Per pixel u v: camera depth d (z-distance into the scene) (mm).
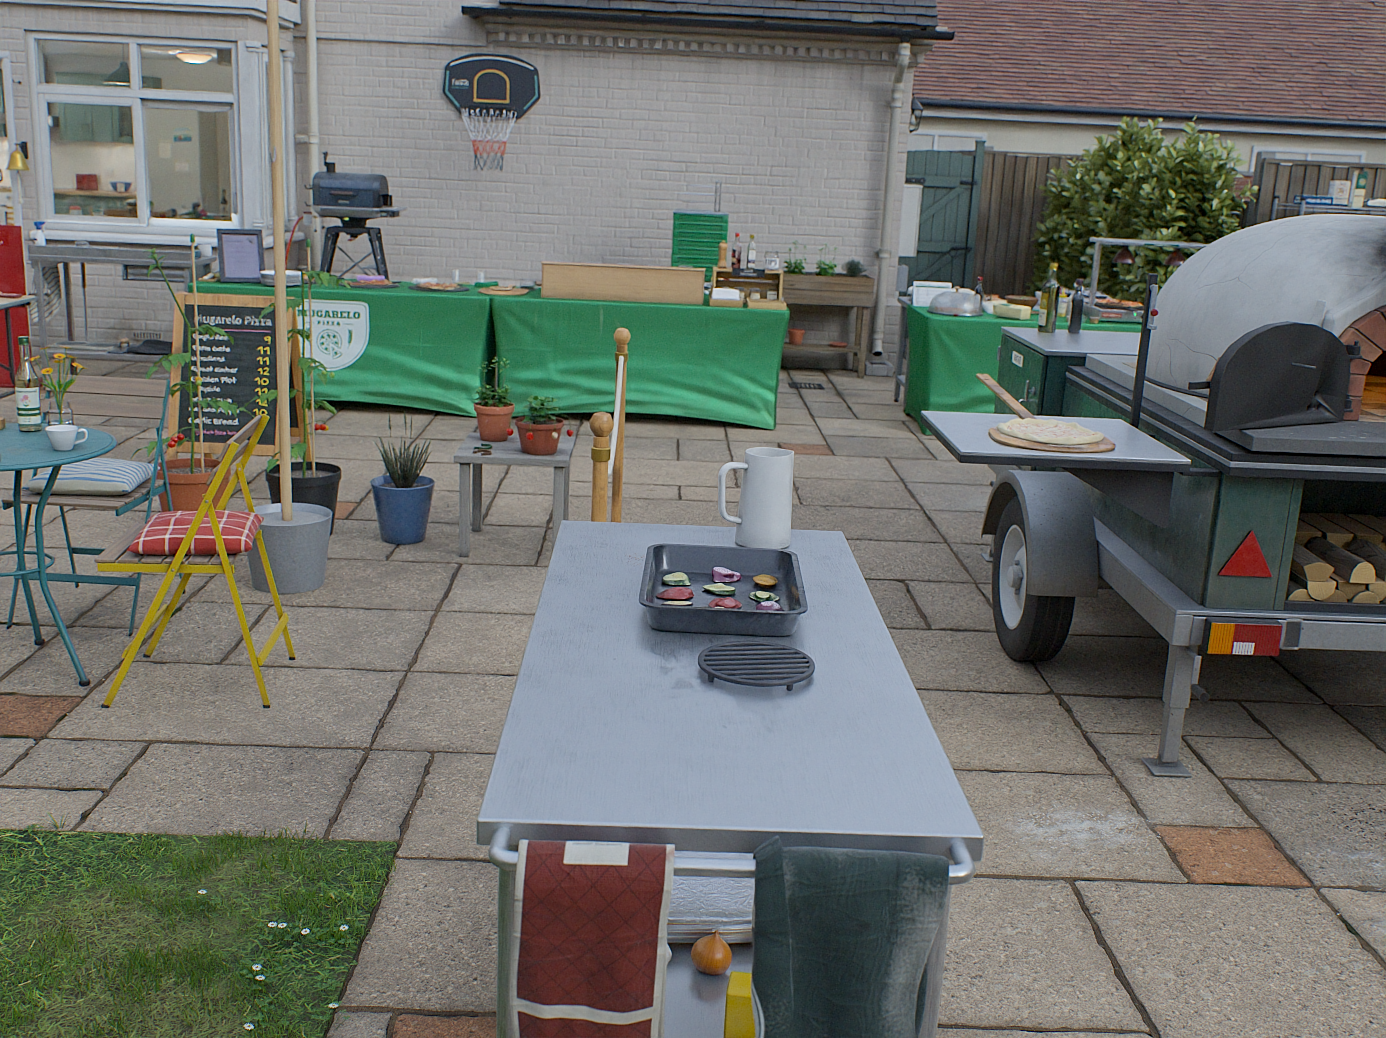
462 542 5653
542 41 10587
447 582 5339
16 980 2732
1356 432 3728
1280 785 3896
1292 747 4162
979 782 3823
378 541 5836
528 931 1551
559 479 5595
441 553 5709
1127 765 3980
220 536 3942
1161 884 3321
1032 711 4343
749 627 2264
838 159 10890
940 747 1876
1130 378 4611
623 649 2187
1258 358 3629
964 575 5754
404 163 10829
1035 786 3815
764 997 1549
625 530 2872
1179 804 3749
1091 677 4660
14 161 9469
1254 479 3707
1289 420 3751
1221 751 4108
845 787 1743
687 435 8334
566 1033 1584
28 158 9639
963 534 6393
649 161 10867
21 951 2828
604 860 1545
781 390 10107
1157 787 3846
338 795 3569
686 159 10863
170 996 2705
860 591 2540
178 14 9427
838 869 1552
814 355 11228
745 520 2778
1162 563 4096
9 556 5397
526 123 10772
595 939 1556
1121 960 2991
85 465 4699
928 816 1676
